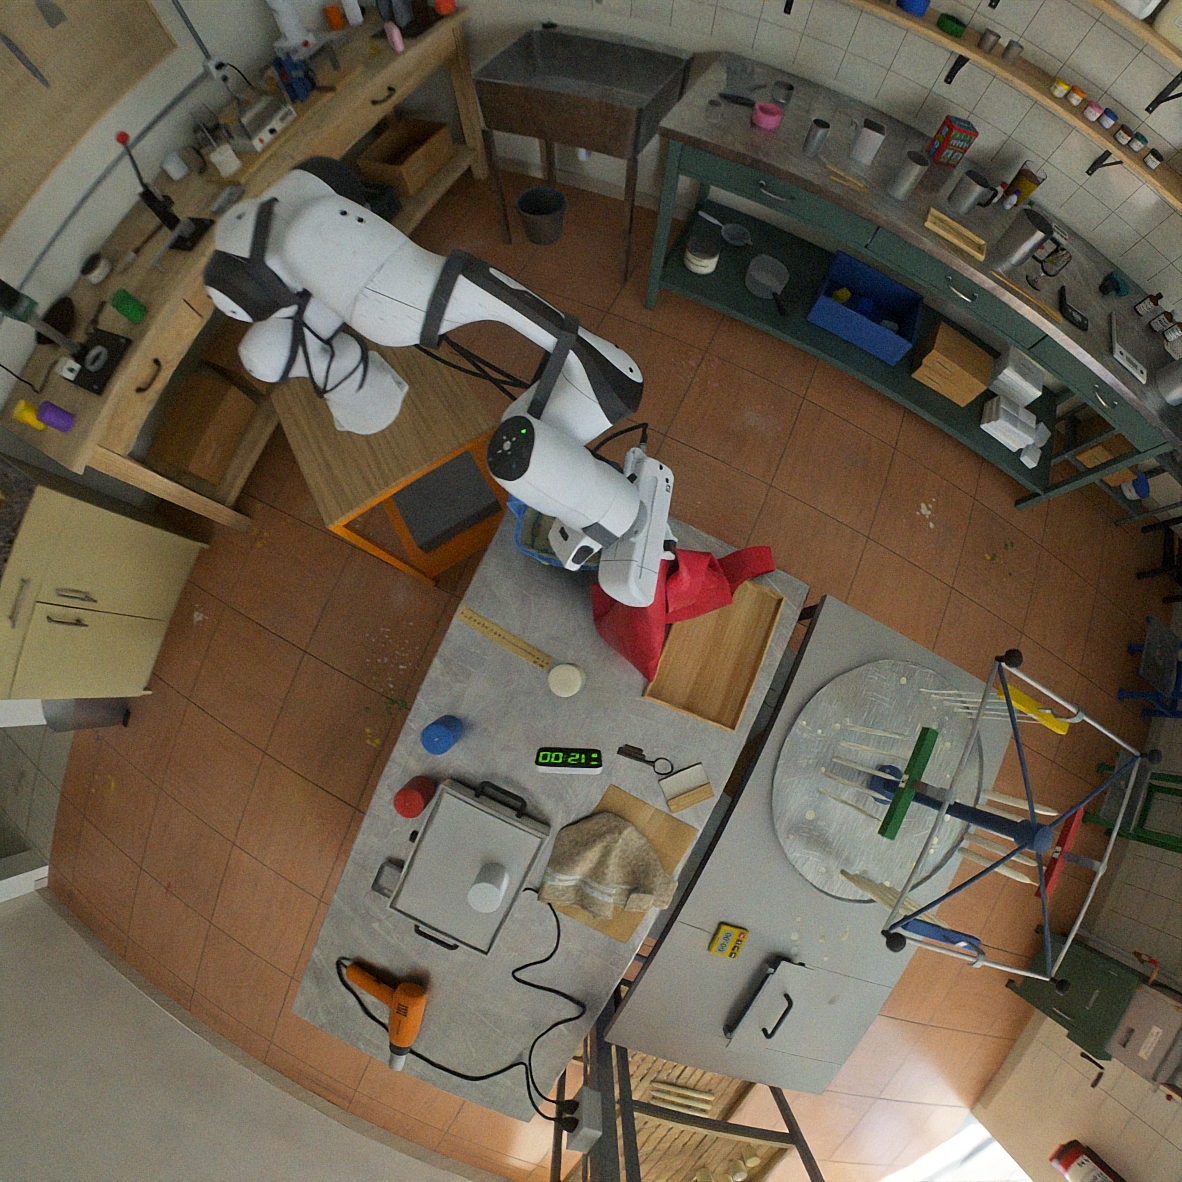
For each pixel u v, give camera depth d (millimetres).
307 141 1066
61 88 598
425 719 1019
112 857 1749
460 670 1027
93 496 1353
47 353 1008
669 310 1948
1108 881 1673
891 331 1555
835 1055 947
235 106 1094
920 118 1035
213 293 405
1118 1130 927
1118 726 1794
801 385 1920
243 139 994
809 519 1871
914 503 1879
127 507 1578
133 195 1039
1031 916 1723
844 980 966
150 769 1787
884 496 1881
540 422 500
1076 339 1003
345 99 1078
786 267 1759
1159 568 1708
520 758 1013
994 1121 1464
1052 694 574
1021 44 638
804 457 1892
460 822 932
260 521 1875
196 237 1015
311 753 1799
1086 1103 1126
